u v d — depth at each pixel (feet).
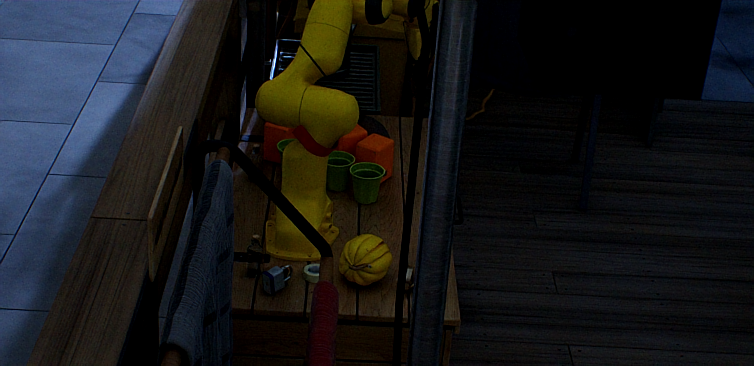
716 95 18.235
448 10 3.342
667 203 14.956
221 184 6.997
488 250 13.640
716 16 2.387
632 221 14.477
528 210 14.559
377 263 8.932
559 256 13.622
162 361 5.494
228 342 7.172
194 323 5.777
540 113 17.197
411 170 3.596
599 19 2.344
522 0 2.305
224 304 6.992
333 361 7.078
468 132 16.461
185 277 6.043
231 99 12.011
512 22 2.370
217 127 11.921
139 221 6.803
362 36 15.118
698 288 13.196
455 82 3.434
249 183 10.487
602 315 12.589
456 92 3.450
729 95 18.269
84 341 5.749
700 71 2.440
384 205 10.287
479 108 17.216
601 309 12.691
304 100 9.142
